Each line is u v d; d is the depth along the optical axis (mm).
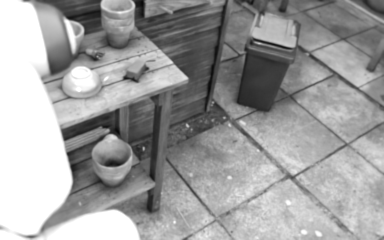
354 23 3437
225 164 2131
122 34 1378
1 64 491
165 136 1526
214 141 2240
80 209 1536
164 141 1543
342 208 2022
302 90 2686
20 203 501
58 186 527
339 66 2933
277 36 2161
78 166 1679
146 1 1585
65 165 545
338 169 2210
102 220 598
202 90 2229
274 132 2355
